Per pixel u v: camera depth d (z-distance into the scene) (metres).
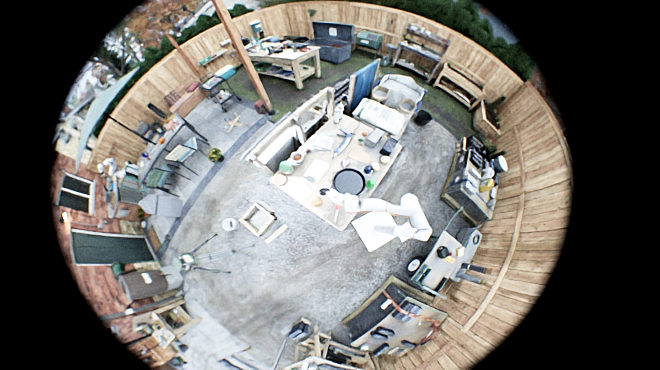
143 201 1.440
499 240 0.906
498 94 1.361
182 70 2.302
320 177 1.342
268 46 2.293
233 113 2.787
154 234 2.123
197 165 2.480
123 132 1.846
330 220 1.228
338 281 1.688
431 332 0.688
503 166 1.219
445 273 1.165
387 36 2.351
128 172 2.397
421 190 1.934
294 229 1.971
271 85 2.953
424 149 2.122
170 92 2.456
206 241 1.636
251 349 1.334
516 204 0.835
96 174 1.352
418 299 1.078
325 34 2.673
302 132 1.404
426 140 2.168
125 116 1.670
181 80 2.514
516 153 1.027
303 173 1.376
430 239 1.699
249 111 2.736
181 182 2.416
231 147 2.493
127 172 2.351
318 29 2.564
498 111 1.661
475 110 2.138
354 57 3.176
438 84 2.425
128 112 1.701
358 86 1.692
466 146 1.757
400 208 0.645
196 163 2.499
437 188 1.908
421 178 1.987
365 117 1.517
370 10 1.722
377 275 1.655
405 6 1.293
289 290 1.698
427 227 0.767
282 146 1.572
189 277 1.815
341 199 0.840
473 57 1.204
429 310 0.898
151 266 1.642
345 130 1.475
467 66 1.560
